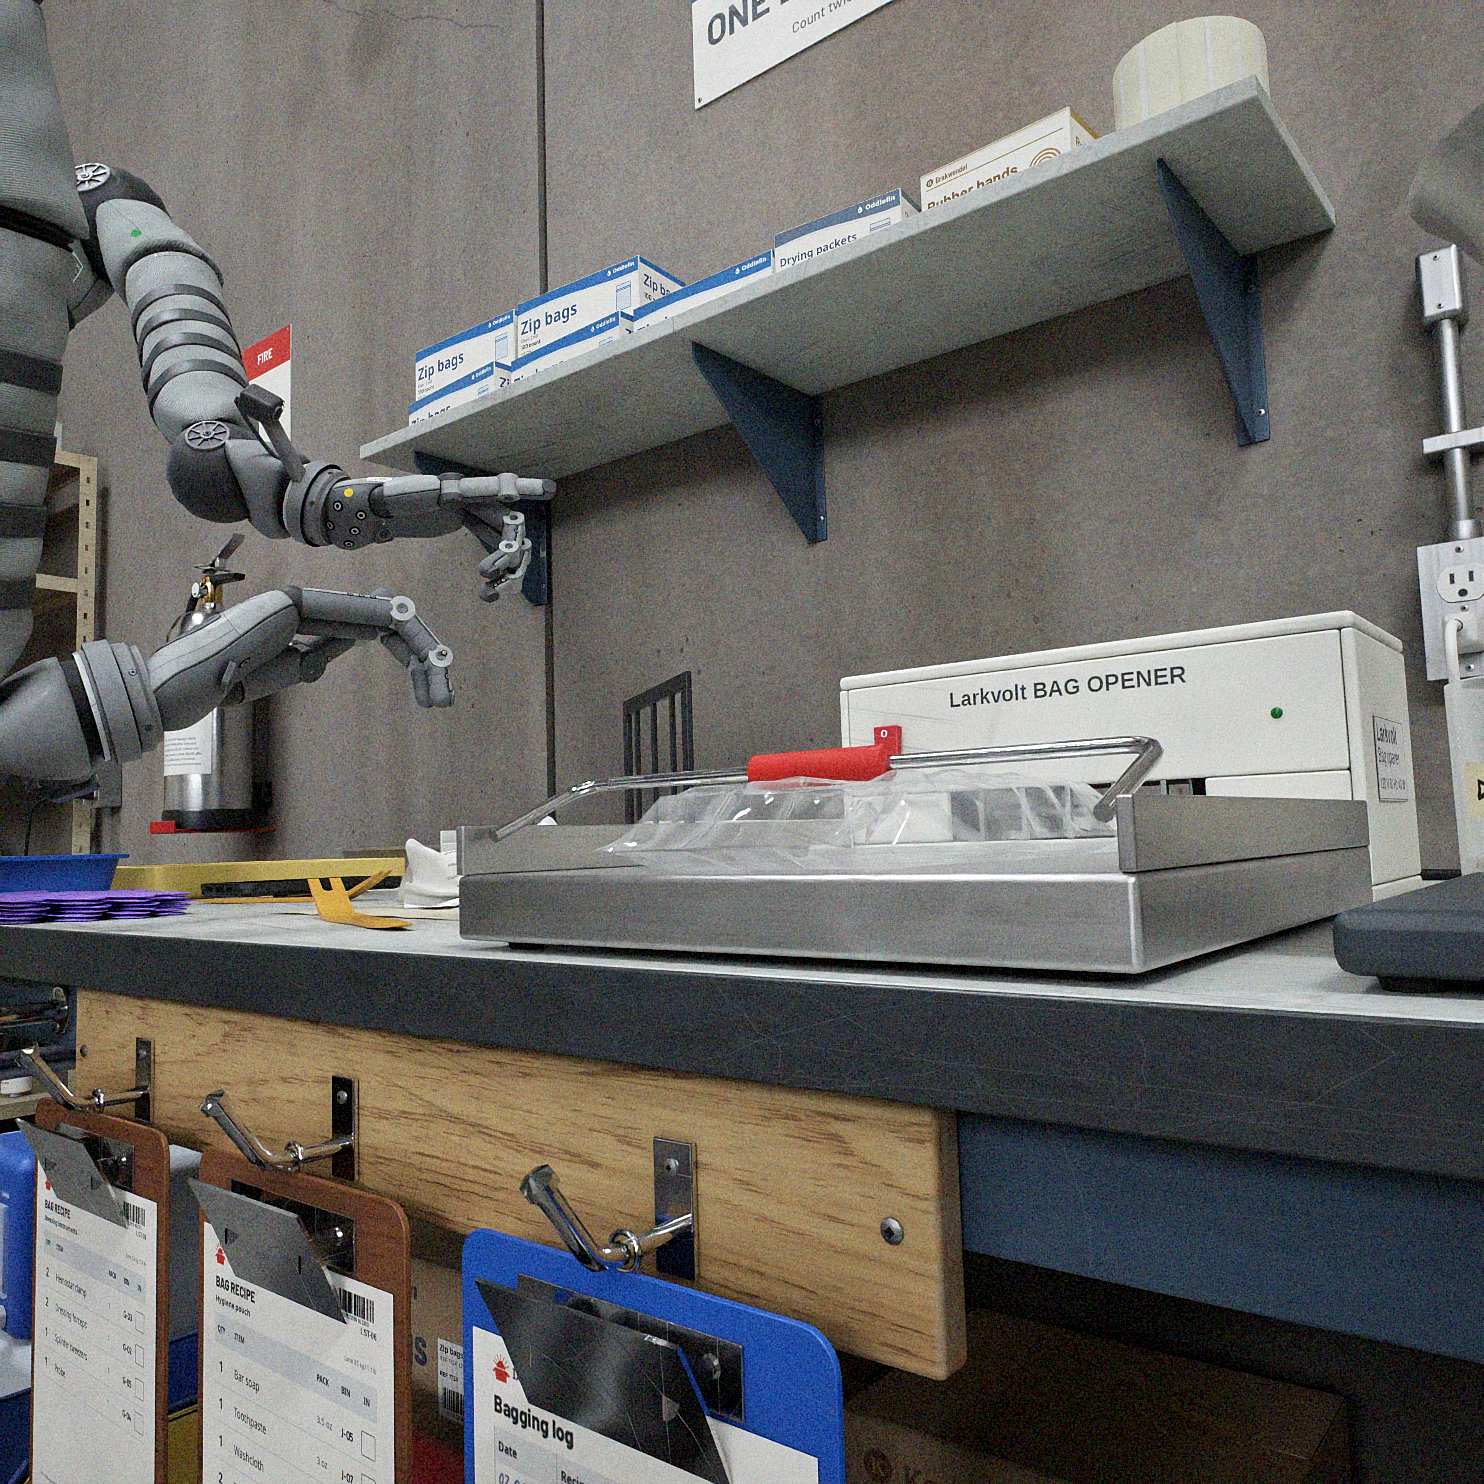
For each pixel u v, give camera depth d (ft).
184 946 1.910
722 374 4.002
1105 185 3.026
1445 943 0.862
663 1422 1.126
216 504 2.897
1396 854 1.814
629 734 2.531
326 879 3.472
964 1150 1.122
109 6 8.975
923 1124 1.093
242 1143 1.561
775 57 4.620
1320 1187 0.923
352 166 6.606
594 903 1.370
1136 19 3.684
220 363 3.052
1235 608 3.405
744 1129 1.228
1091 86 3.771
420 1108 1.586
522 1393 1.293
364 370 6.421
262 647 2.149
